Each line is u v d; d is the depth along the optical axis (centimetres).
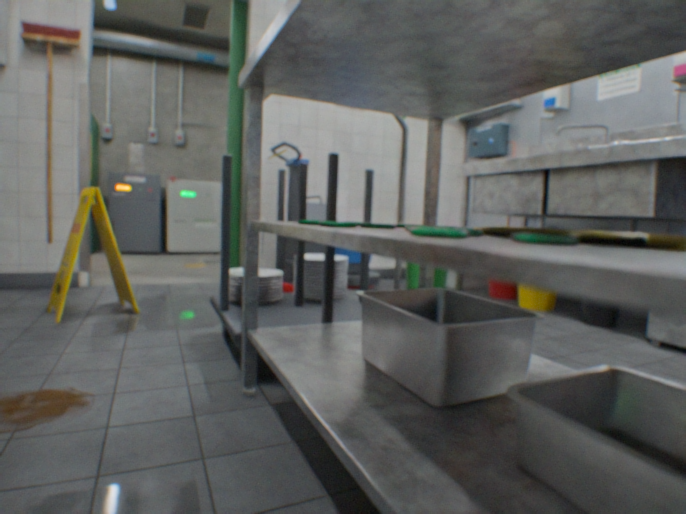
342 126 324.4
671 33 64.7
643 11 58.9
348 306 163.2
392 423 63.3
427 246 38.7
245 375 113.9
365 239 50.0
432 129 132.7
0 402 100.8
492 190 266.8
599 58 77.7
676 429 54.6
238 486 75.8
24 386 111.3
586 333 198.4
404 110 126.0
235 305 155.8
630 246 44.3
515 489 47.8
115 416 98.9
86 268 258.6
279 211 179.3
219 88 530.7
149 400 108.7
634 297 21.6
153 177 454.4
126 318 189.7
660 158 176.3
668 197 182.3
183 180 477.4
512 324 73.3
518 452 52.4
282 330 112.6
